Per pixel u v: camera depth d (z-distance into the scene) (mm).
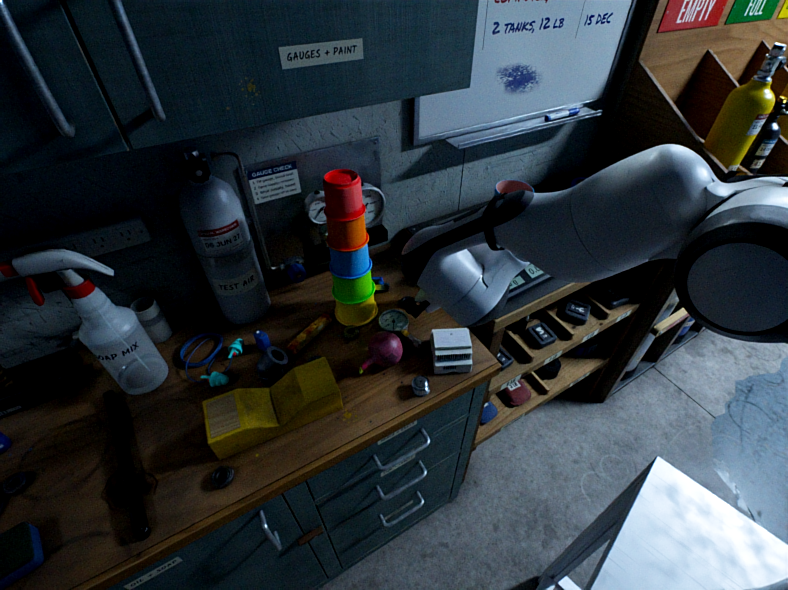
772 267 262
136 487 643
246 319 911
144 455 695
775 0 1372
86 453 694
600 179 403
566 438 1689
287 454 704
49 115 371
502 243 496
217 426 673
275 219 922
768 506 1497
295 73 496
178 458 693
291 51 479
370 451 832
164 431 728
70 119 408
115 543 597
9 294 728
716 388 1885
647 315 1455
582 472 1585
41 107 391
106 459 688
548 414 1770
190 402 773
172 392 788
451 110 991
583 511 1478
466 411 980
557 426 1728
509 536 1414
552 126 1237
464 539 1404
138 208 760
